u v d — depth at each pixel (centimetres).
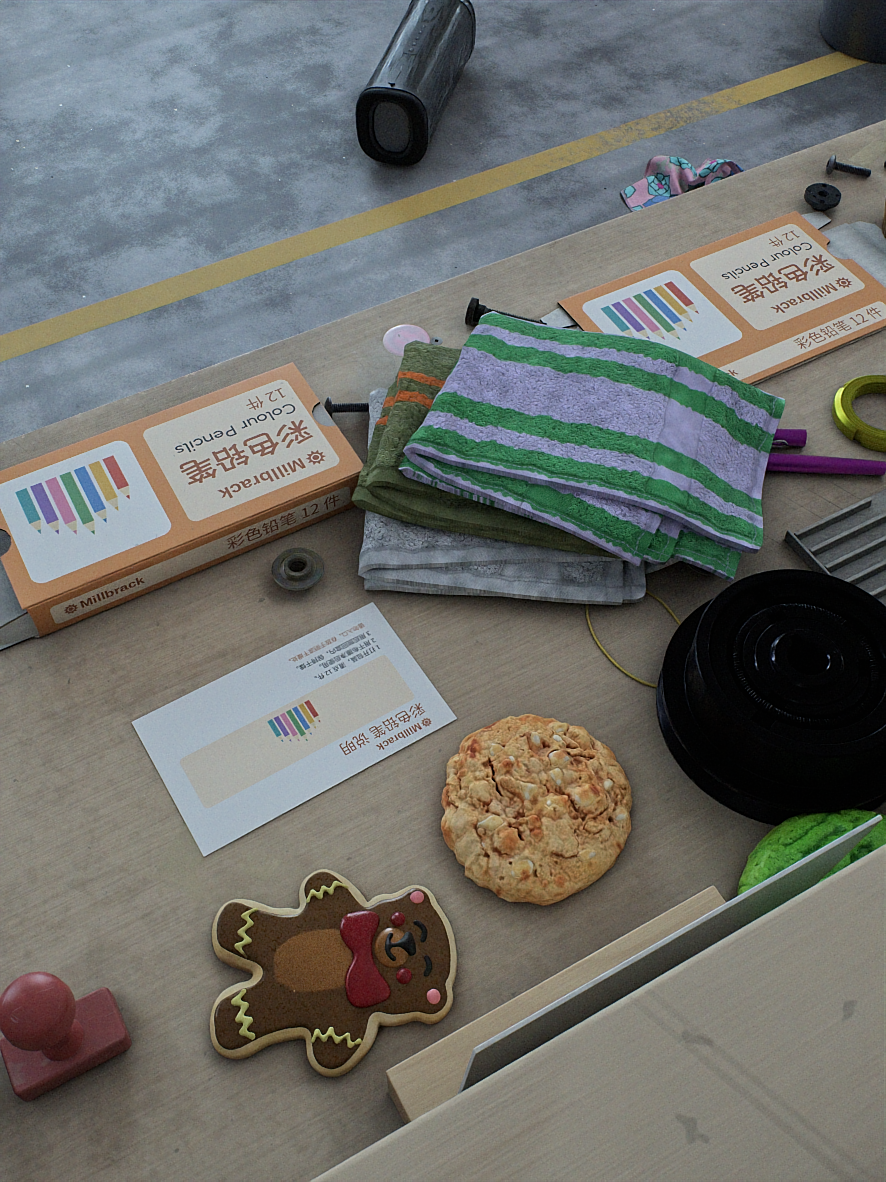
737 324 76.9
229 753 59.1
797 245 81.6
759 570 65.8
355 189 213.8
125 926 54.1
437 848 56.2
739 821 57.0
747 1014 12.3
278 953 52.3
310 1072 50.3
